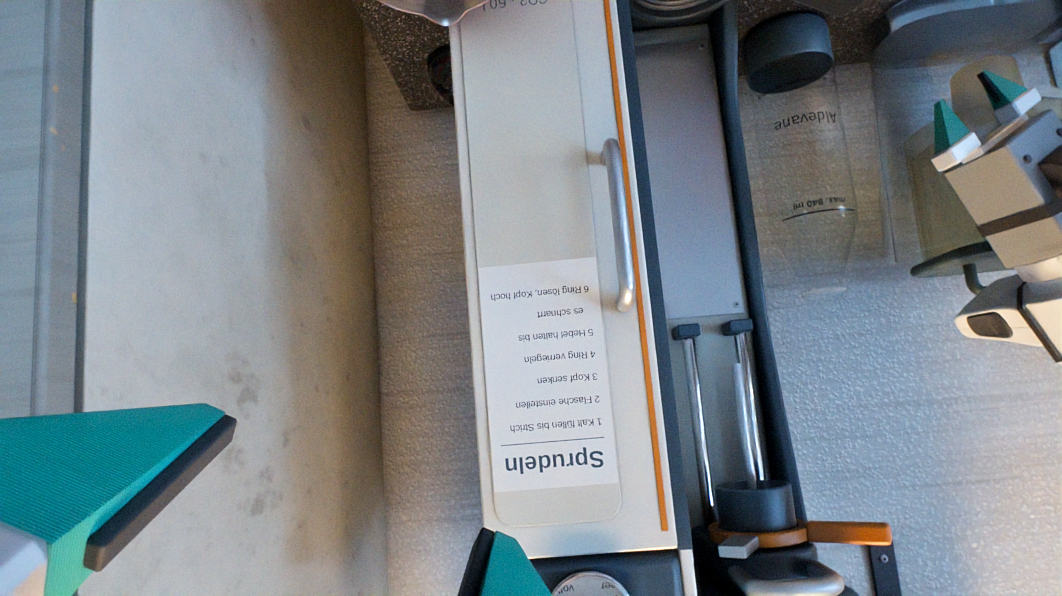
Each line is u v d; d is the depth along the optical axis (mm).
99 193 284
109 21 301
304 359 491
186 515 325
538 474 360
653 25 555
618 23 401
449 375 694
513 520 357
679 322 517
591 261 376
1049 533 633
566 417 363
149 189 319
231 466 372
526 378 368
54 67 266
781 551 391
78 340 268
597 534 354
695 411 484
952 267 587
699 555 459
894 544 640
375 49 757
